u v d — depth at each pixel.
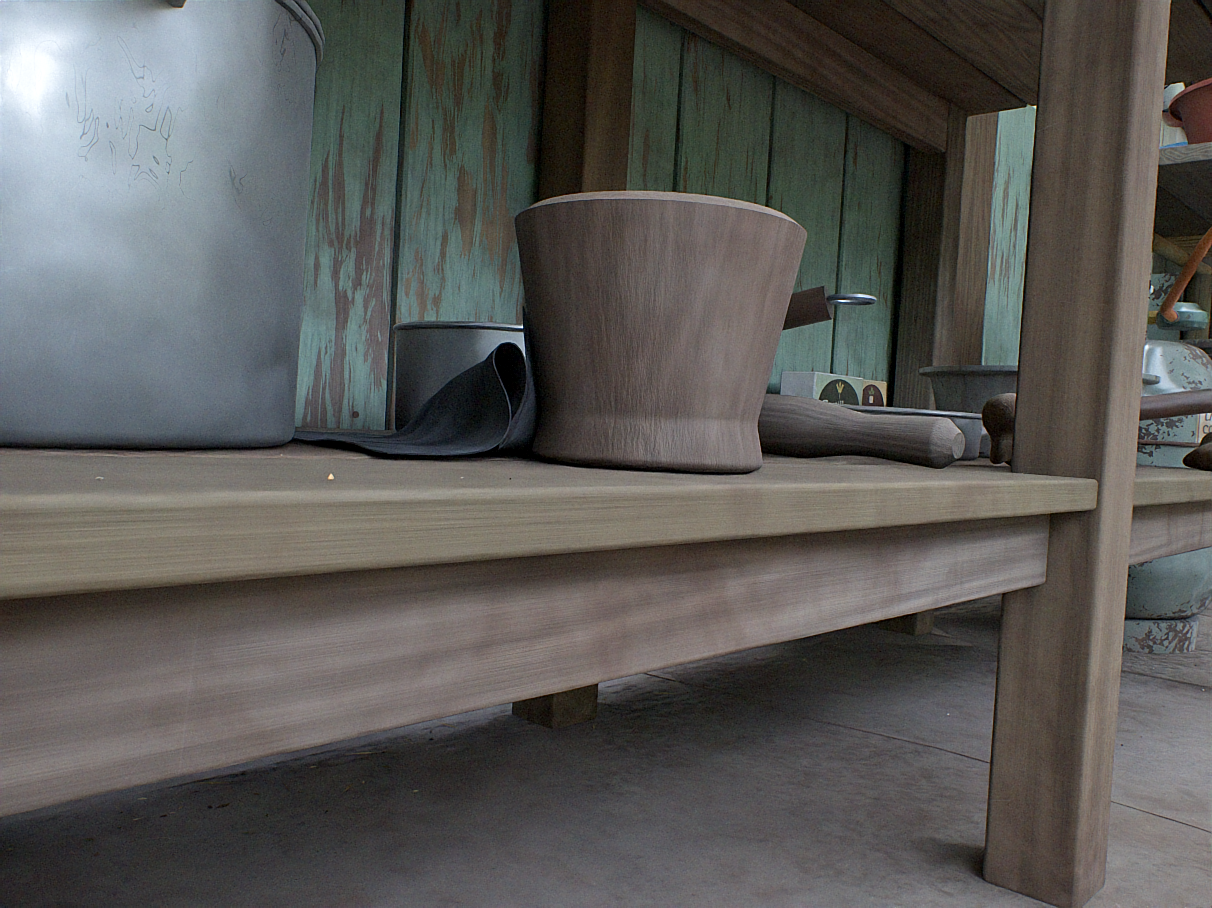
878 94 1.304
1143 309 0.652
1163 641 1.452
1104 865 0.668
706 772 0.848
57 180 0.305
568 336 0.399
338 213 0.825
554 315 0.403
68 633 0.215
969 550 0.555
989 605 1.792
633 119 1.077
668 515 0.318
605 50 0.930
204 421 0.347
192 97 0.334
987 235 1.760
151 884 0.601
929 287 1.471
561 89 0.941
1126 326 0.629
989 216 1.761
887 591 0.487
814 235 1.352
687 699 1.070
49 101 0.302
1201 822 0.799
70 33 0.304
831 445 0.658
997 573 0.586
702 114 1.162
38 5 0.298
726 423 0.404
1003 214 1.802
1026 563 0.618
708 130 1.172
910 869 0.681
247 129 0.356
